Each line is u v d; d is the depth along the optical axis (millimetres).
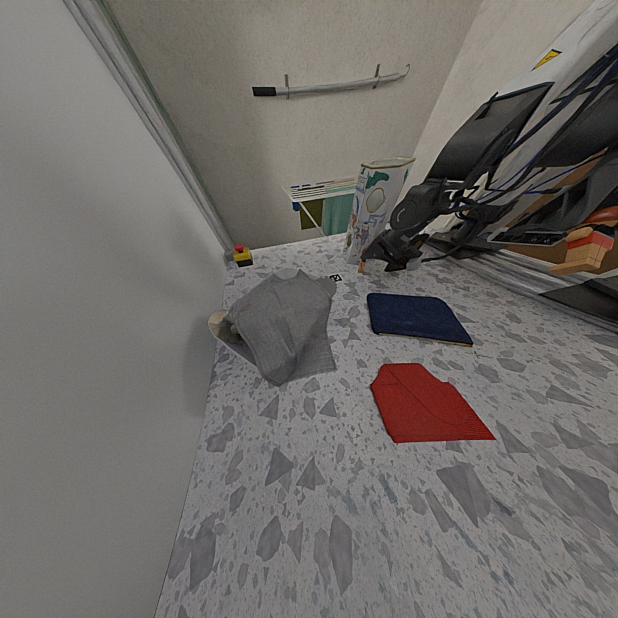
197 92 967
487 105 248
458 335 347
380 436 251
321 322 369
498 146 237
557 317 383
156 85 936
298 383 307
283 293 379
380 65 1084
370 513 208
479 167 250
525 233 331
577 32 226
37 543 130
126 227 239
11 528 124
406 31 1045
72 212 188
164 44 879
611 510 220
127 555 169
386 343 355
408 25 1036
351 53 1021
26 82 207
